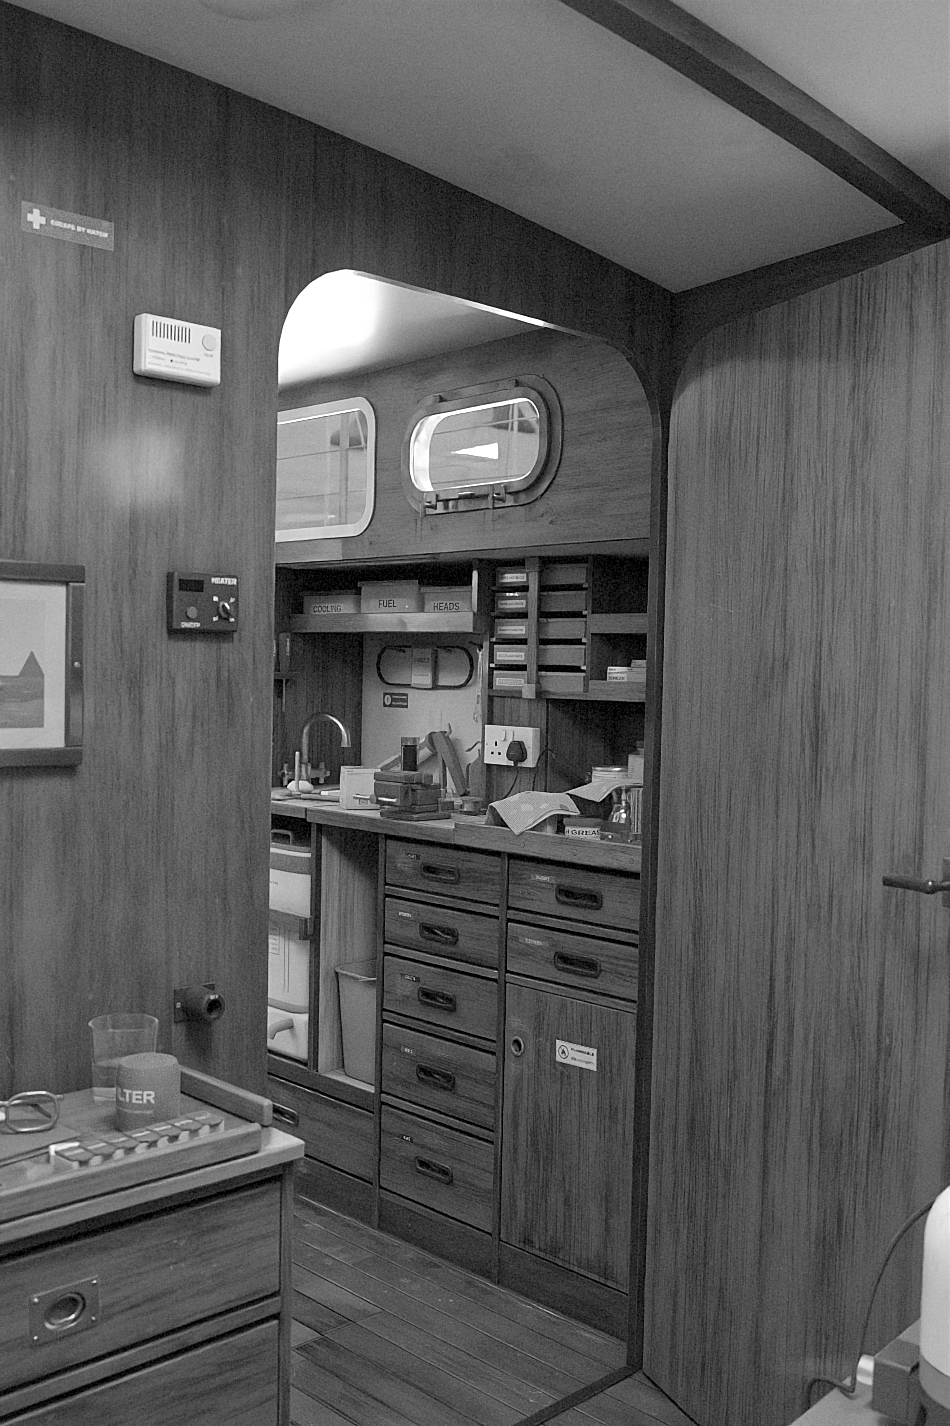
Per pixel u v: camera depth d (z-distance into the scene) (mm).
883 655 1835
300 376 3126
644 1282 2430
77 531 1608
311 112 1787
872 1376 1343
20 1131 1447
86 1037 1645
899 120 1688
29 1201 1259
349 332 2770
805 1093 1985
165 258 1673
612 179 1937
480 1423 2248
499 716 3173
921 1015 1762
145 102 1644
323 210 1836
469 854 2802
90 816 1636
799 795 2004
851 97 1642
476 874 2788
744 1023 2129
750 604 2121
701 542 2250
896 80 1591
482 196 2036
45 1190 1270
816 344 1970
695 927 2261
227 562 1756
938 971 1734
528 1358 2464
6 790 1561
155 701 1691
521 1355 2475
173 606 1684
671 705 2335
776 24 1489
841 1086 1910
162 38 1598
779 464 2053
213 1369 1424
